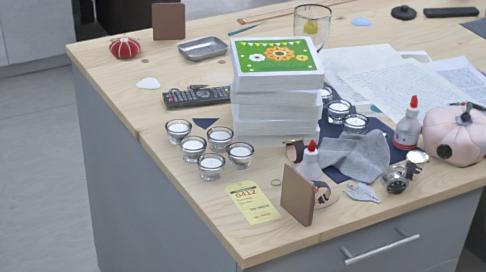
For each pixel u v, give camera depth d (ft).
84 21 12.492
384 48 6.249
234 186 4.658
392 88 5.693
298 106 4.767
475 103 5.045
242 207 4.495
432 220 4.998
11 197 8.776
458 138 4.791
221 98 5.418
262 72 4.637
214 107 5.405
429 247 5.204
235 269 4.384
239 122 4.835
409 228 4.919
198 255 4.891
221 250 4.489
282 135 4.971
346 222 4.422
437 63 6.032
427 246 5.181
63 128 9.987
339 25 6.582
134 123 5.196
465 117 4.869
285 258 4.447
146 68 5.832
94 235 7.541
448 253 5.391
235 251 4.201
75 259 7.977
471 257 8.242
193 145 4.831
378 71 5.910
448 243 5.299
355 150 4.886
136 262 6.381
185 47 6.085
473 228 8.150
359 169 4.793
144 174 5.392
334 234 4.421
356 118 5.164
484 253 8.120
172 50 6.090
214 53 5.977
